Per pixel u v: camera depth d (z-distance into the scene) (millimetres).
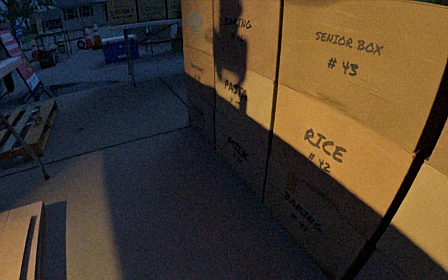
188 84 1706
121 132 1798
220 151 1472
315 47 621
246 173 1234
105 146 1628
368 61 487
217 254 930
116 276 826
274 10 719
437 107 402
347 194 653
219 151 1486
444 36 318
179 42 4656
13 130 1075
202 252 938
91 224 1038
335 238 737
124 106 2246
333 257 763
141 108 2186
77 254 893
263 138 1000
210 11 1115
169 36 6756
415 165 484
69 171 1380
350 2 474
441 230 402
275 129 906
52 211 1090
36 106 2118
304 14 615
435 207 411
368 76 500
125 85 2833
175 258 911
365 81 511
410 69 401
